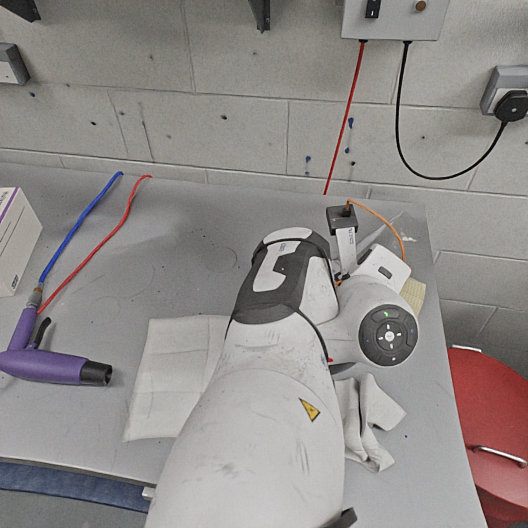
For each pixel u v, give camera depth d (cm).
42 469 130.0
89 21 94.1
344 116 92.4
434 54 84.5
